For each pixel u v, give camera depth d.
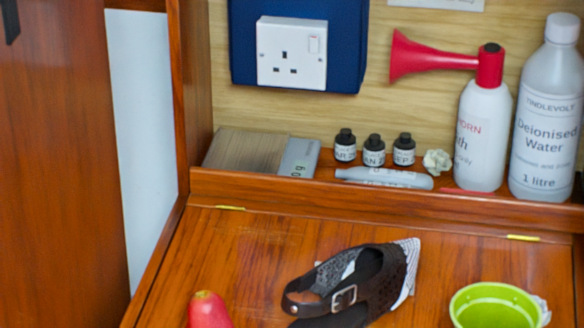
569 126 1.453
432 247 1.449
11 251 1.062
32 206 1.103
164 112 1.699
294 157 1.588
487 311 1.266
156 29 1.677
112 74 1.701
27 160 1.079
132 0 1.668
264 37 1.463
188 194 1.543
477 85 1.482
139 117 1.707
